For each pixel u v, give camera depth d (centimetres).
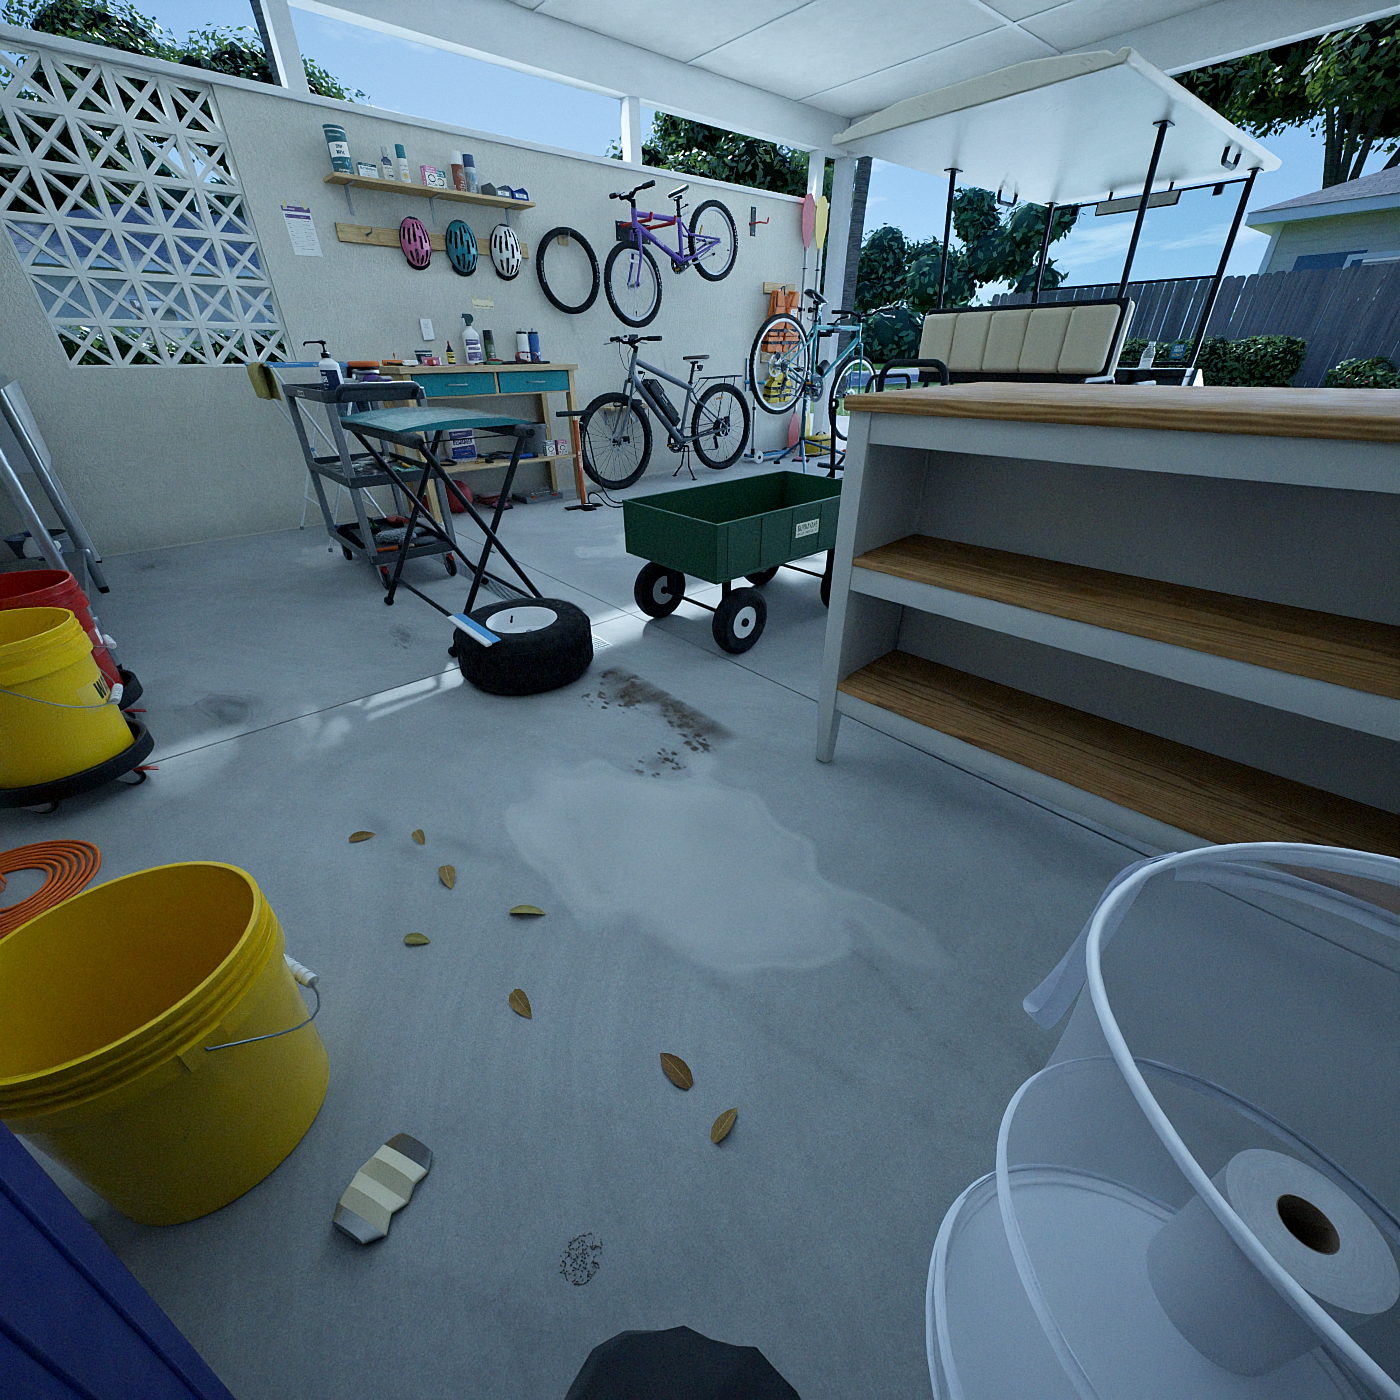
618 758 169.3
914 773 162.3
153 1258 77.5
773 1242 77.8
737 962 112.8
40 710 139.9
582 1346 70.1
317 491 314.3
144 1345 43.7
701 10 377.6
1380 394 103.3
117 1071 64.7
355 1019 104.0
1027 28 405.6
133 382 322.0
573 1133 88.6
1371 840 103.4
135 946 86.9
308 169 336.0
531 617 218.4
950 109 232.0
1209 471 89.1
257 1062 78.4
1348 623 102.0
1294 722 114.4
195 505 355.8
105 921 83.5
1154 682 128.1
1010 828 143.6
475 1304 73.2
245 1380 68.4
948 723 136.0
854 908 123.4
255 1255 77.5
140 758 158.5
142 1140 70.5
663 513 212.0
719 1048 99.0
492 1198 82.1
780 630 245.4
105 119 287.8
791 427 644.6
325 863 135.6
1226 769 120.7
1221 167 314.6
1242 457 86.2
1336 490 100.3
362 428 219.0
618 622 254.0
